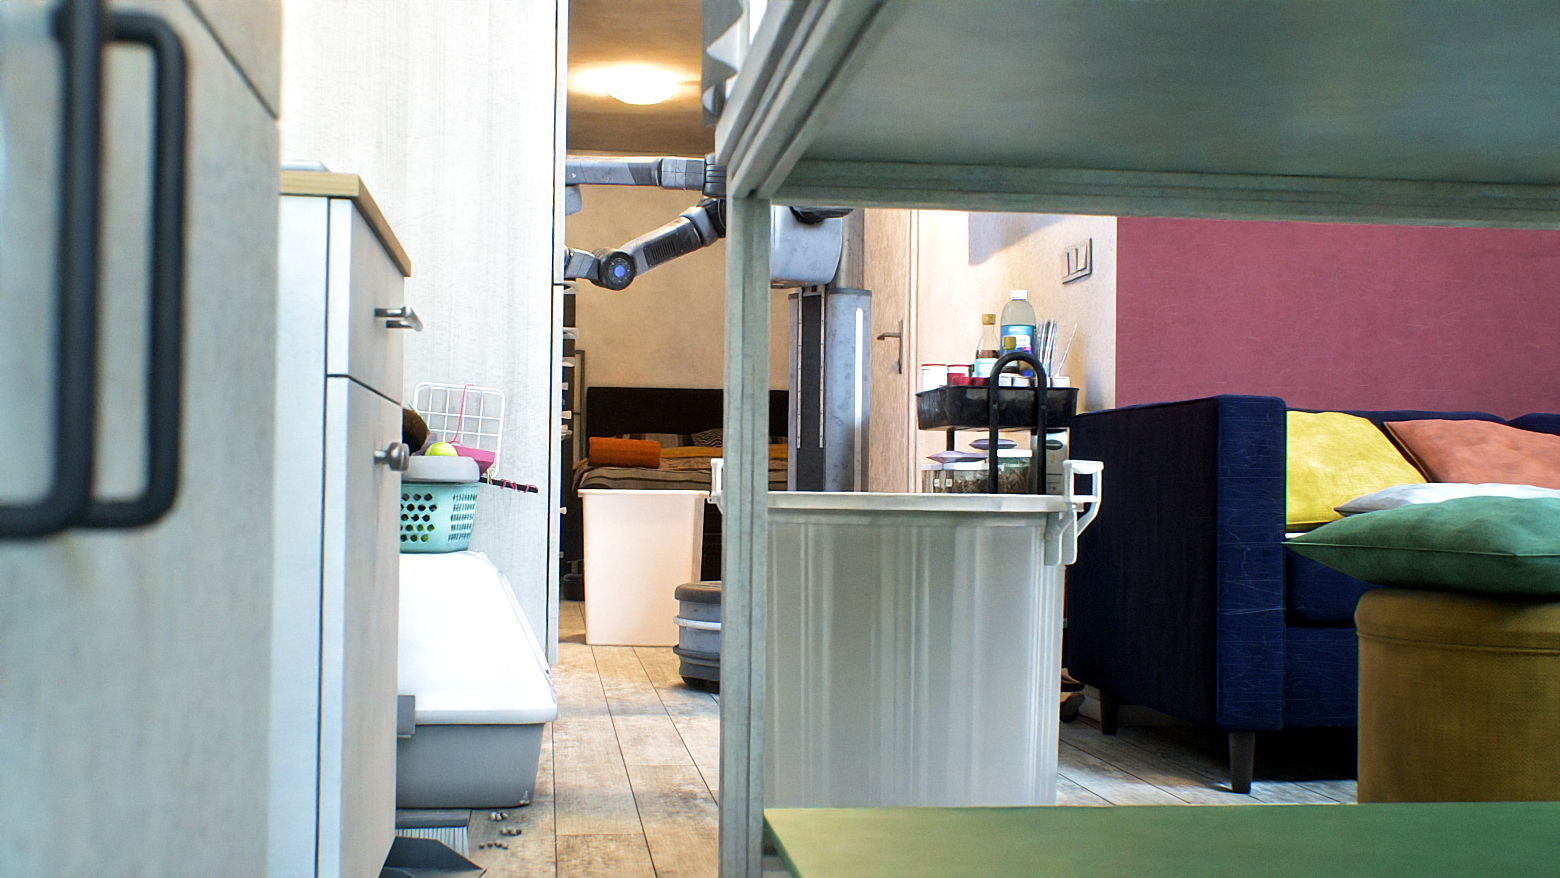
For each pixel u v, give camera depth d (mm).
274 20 843
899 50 1177
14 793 445
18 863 450
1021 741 2163
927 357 5946
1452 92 1280
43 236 463
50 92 468
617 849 2540
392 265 1975
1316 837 1486
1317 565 3046
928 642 2110
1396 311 4064
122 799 561
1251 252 4023
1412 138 1446
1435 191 1638
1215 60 1194
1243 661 3021
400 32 3200
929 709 2110
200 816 690
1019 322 4793
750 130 1394
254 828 821
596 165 4254
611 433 10107
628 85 8345
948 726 2114
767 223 1565
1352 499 3366
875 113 1376
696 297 10289
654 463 8388
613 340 10223
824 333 4661
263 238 820
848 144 1501
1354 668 3071
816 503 2117
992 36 1138
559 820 2754
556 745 3548
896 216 6371
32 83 451
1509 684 2141
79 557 504
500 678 2827
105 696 537
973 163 1581
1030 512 2163
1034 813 1581
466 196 3209
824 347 4660
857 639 2118
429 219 3199
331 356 1550
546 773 3202
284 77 3172
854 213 4661
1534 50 1156
